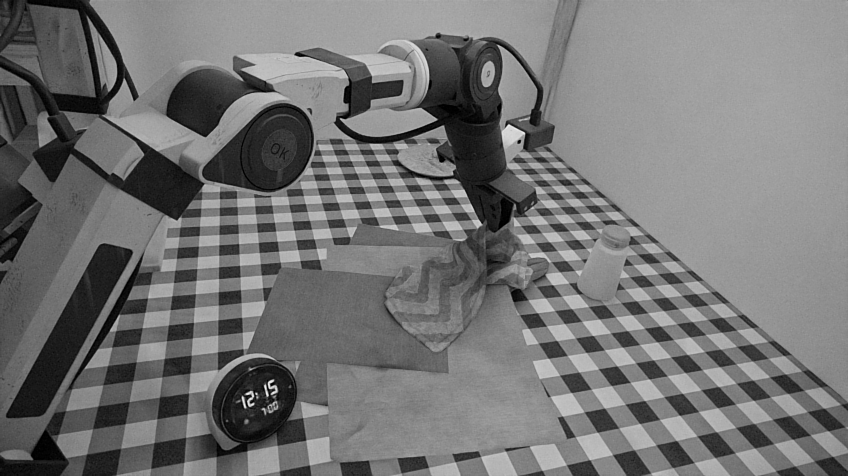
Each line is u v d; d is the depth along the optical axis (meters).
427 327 0.677
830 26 0.659
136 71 0.988
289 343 0.639
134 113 0.331
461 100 0.502
